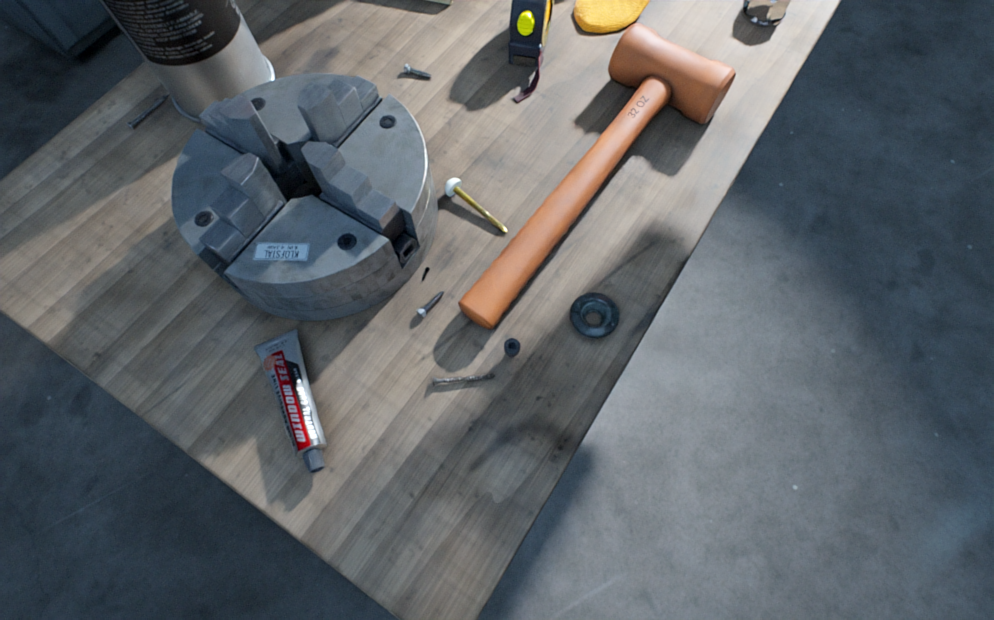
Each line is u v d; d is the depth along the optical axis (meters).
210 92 0.527
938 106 1.537
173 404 0.449
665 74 0.516
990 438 1.189
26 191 0.536
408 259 0.465
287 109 0.470
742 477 1.171
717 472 1.176
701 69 0.506
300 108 0.415
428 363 0.456
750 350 1.280
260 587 1.115
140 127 0.564
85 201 0.530
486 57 0.588
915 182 1.444
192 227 0.427
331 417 0.441
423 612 0.385
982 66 1.586
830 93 1.569
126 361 0.465
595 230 0.501
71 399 1.282
